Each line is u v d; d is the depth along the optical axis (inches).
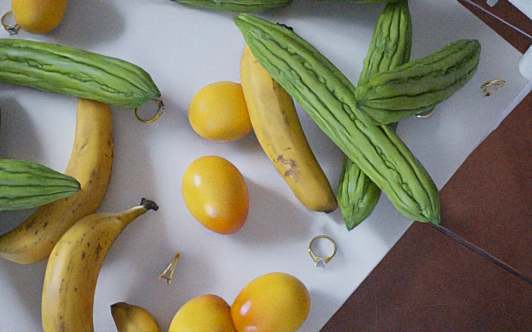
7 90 21.36
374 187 19.71
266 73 19.27
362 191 19.52
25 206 17.65
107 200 20.48
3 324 19.16
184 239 20.26
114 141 21.05
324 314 19.82
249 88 19.37
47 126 21.07
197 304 18.30
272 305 18.09
